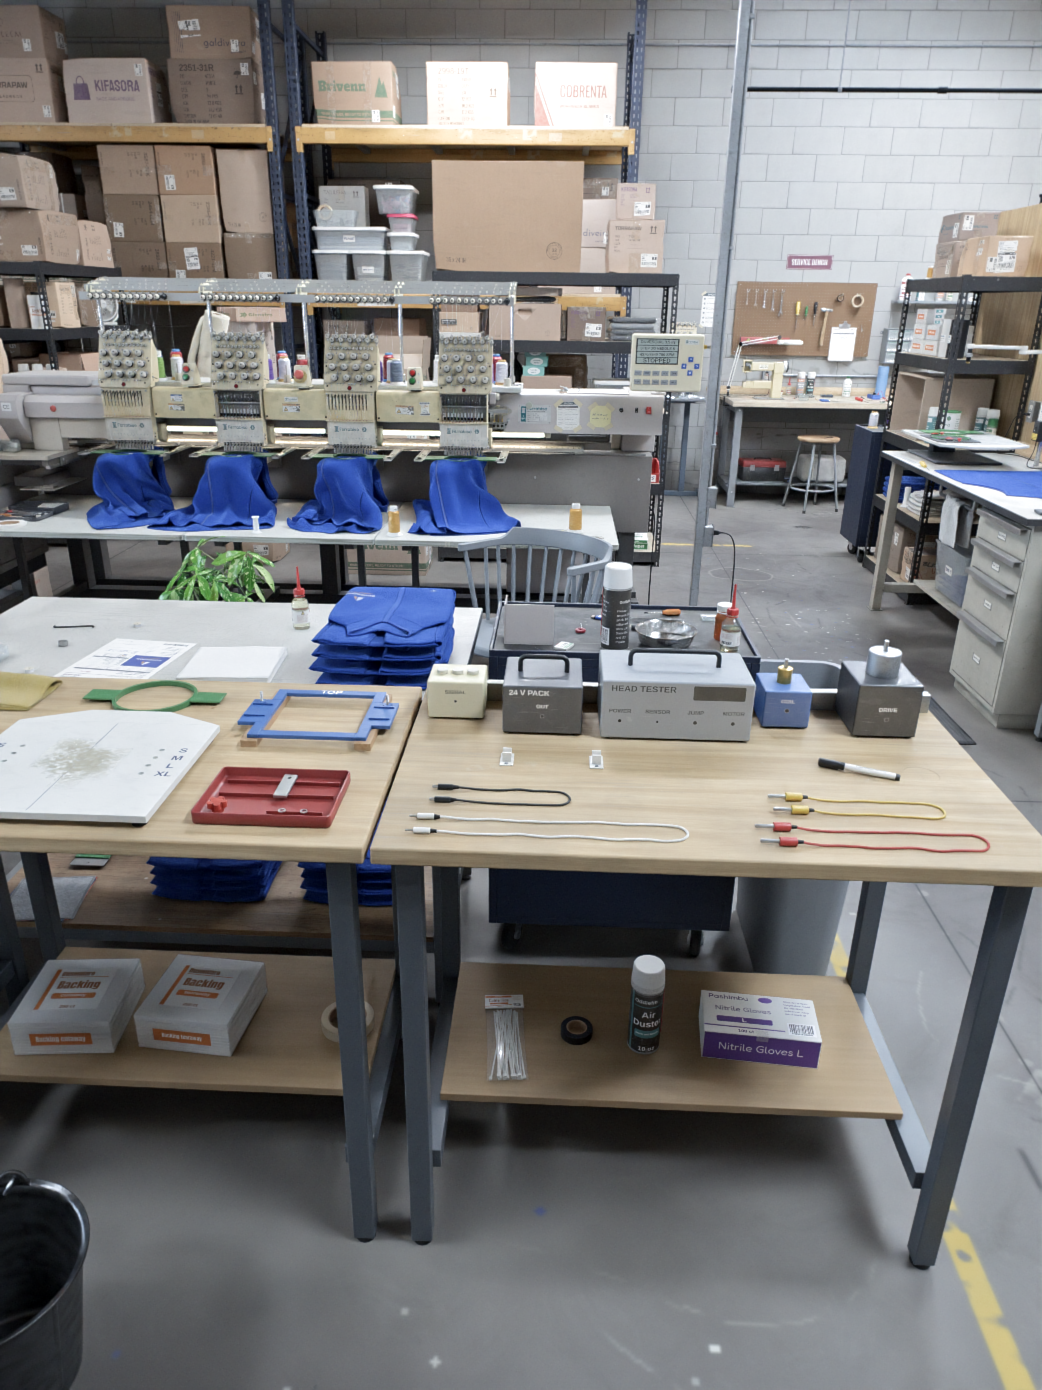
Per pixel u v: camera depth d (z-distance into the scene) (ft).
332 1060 6.373
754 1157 6.560
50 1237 5.340
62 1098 6.965
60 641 7.714
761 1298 5.629
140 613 8.514
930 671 15.388
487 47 25.604
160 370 14.084
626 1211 6.157
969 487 14.130
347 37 25.658
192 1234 5.966
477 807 5.057
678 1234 6.010
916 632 17.229
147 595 16.141
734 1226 6.067
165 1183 6.307
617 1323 5.480
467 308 19.626
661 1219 6.107
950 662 15.791
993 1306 5.602
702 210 26.873
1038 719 12.884
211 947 8.607
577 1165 6.481
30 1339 4.650
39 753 5.411
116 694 6.339
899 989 8.197
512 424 14.297
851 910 9.262
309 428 14.449
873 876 4.607
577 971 7.254
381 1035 6.678
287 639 7.914
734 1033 6.337
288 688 6.571
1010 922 4.827
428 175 26.835
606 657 6.086
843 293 27.126
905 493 19.512
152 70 23.378
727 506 27.714
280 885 8.268
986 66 25.283
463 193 18.696
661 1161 6.520
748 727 5.793
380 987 7.056
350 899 4.947
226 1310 5.521
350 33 25.620
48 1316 4.706
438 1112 6.050
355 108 23.189
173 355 14.250
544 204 18.704
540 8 25.221
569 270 19.148
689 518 26.181
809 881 7.641
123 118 23.442
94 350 29.036
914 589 18.280
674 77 25.683
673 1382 5.184
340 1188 6.289
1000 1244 5.974
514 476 15.046
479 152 26.064
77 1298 4.977
